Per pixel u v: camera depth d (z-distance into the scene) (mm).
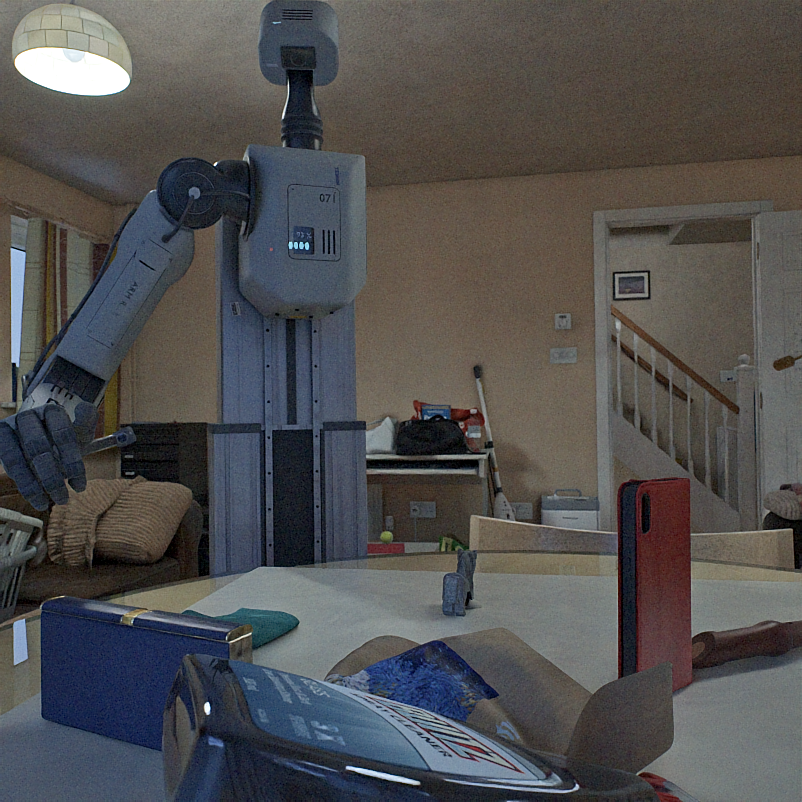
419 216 4320
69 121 3330
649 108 3278
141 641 495
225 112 3254
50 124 3361
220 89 3021
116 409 4490
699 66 2877
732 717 536
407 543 3846
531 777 298
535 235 4190
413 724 311
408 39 2634
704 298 6043
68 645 528
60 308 4002
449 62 2814
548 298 4172
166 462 4183
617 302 6175
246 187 1055
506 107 3244
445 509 4271
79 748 501
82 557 3347
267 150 1080
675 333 6083
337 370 1289
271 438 1240
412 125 3435
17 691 626
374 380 4361
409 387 4320
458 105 3215
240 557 1224
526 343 4193
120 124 3373
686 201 4035
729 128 3530
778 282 3880
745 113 3350
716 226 5475
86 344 1028
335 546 1278
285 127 1136
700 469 6034
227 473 1224
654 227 6124
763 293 3900
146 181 4211
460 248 4271
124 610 515
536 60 2808
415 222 4324
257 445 1236
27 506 3413
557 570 1058
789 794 430
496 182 4236
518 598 878
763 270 3901
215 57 2747
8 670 678
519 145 3718
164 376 4621
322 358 1281
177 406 4602
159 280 1057
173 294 4616
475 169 4083
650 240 6129
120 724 503
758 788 437
